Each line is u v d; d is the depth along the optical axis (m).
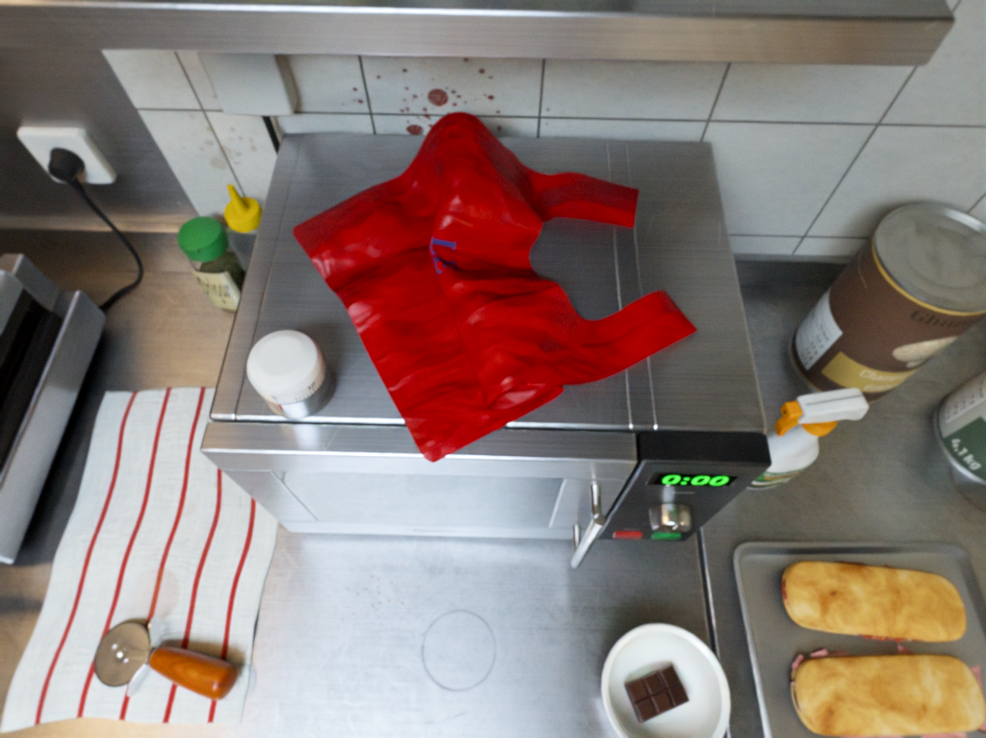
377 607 0.765
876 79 0.689
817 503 0.830
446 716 0.710
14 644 0.744
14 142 0.797
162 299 0.980
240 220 0.782
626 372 0.582
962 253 0.725
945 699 0.689
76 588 0.773
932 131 0.748
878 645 0.746
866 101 0.714
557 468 0.560
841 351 0.824
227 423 0.558
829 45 0.362
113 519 0.814
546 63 0.682
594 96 0.717
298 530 0.783
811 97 0.711
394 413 0.560
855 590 0.743
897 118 0.733
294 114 0.749
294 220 0.667
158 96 0.732
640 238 0.657
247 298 0.619
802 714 0.699
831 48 0.364
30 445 0.786
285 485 0.626
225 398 0.567
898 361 0.786
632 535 0.749
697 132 0.758
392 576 0.783
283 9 0.352
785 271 0.966
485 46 0.368
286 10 0.352
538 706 0.715
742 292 0.991
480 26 0.357
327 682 0.726
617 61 0.678
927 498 0.834
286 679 0.727
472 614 0.762
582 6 0.351
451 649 0.743
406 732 0.703
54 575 0.779
